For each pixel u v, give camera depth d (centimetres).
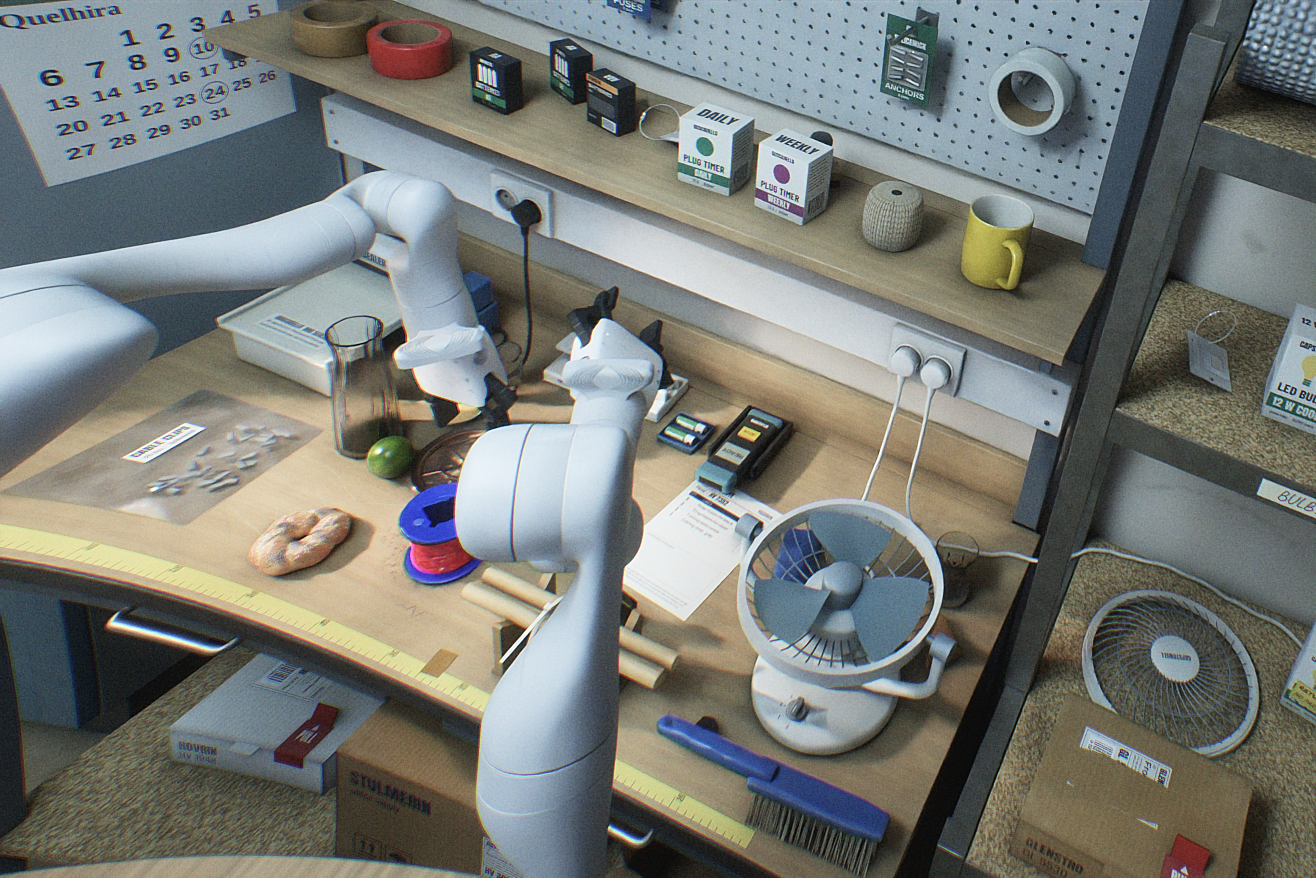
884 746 122.9
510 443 68.6
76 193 148.2
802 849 111.4
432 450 145.8
